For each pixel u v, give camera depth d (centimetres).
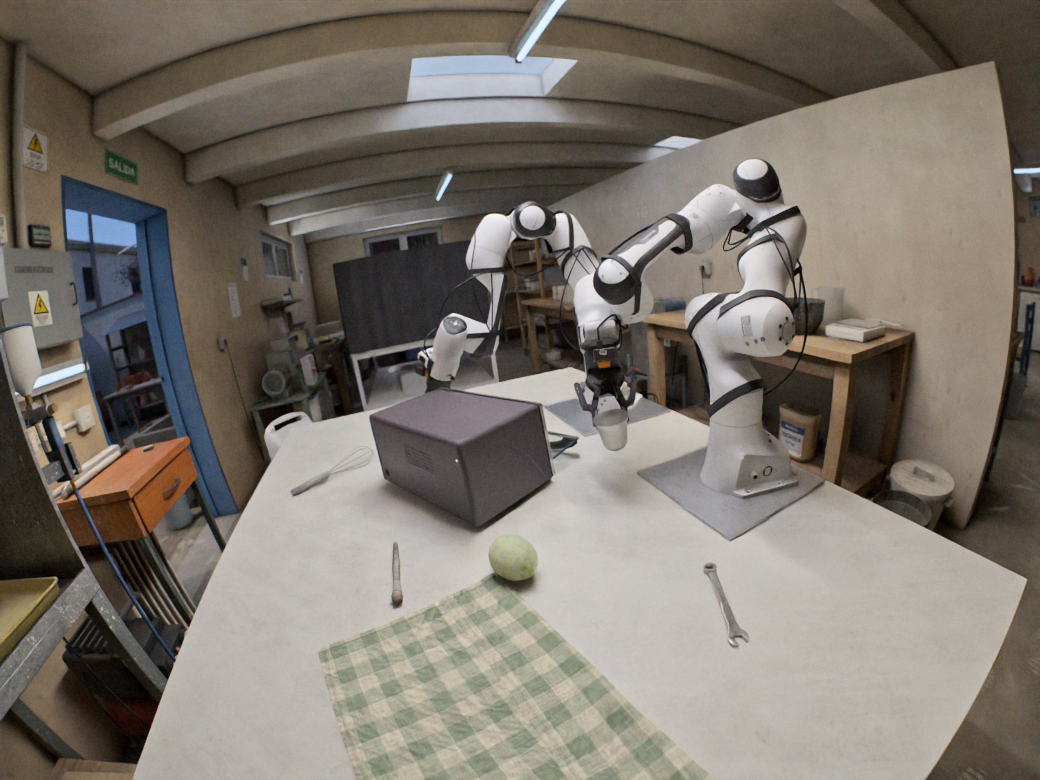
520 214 106.0
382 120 230.3
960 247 98.1
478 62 220.8
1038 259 262.8
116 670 55.6
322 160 303.4
